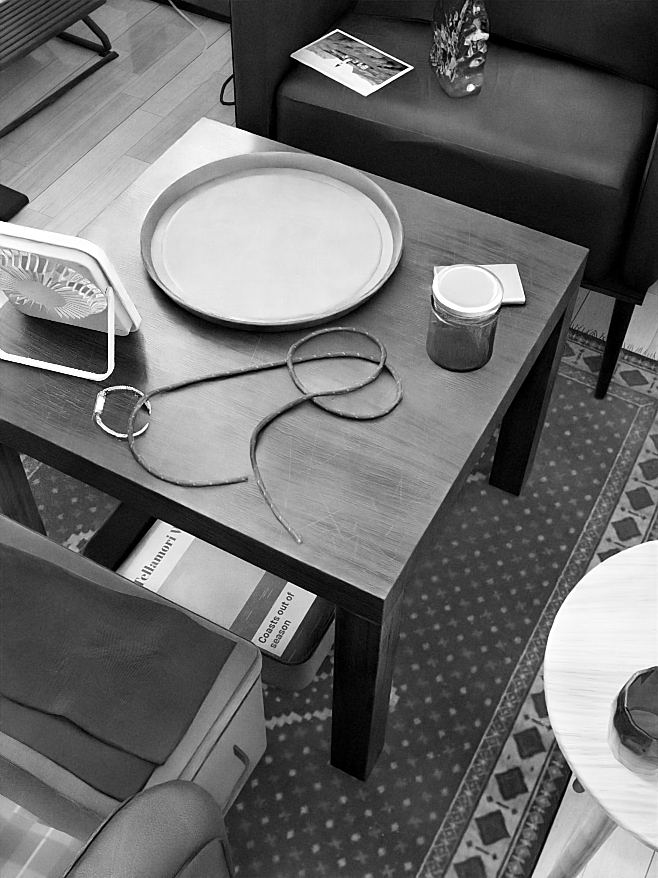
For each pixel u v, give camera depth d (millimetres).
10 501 1282
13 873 793
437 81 1537
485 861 1260
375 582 980
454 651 1436
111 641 1104
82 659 1084
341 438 1086
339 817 1292
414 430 1094
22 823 830
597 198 1431
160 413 1104
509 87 1531
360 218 1298
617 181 1413
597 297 1881
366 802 1304
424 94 1514
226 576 1472
